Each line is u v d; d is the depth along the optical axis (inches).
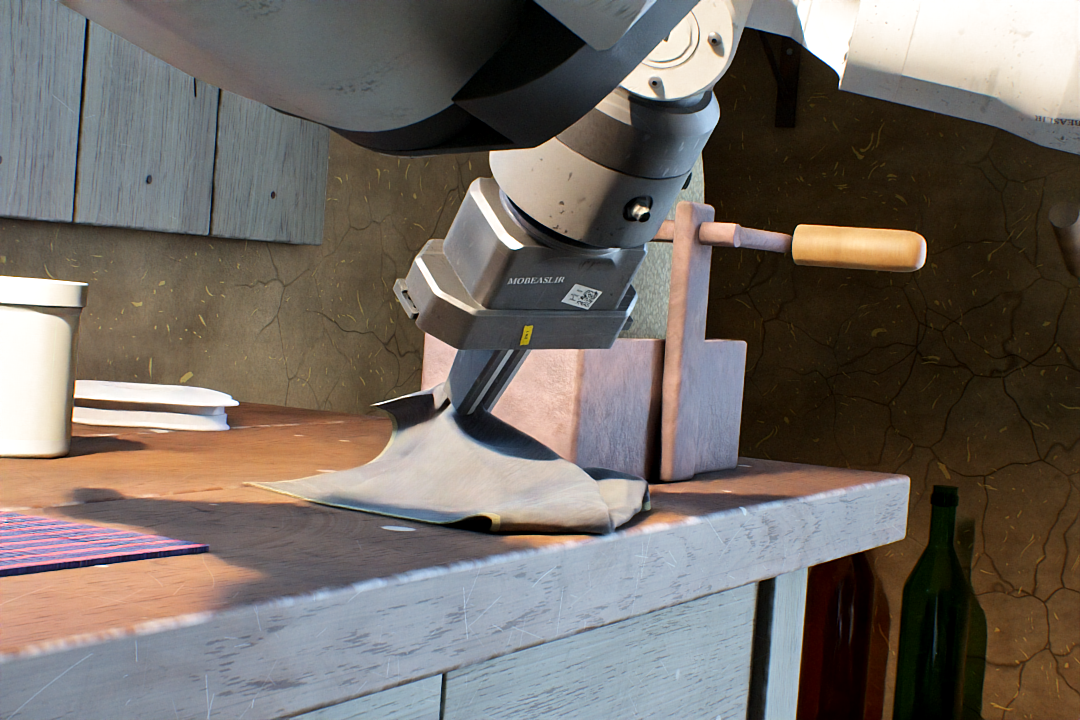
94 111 62.63
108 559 30.30
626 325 42.04
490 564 34.33
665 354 49.70
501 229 38.59
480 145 18.57
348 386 79.23
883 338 98.43
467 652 33.82
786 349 100.43
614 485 42.07
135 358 67.03
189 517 36.39
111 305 65.66
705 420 52.78
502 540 36.53
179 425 54.07
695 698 50.37
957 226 96.96
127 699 25.55
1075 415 94.68
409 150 18.91
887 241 52.18
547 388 45.97
